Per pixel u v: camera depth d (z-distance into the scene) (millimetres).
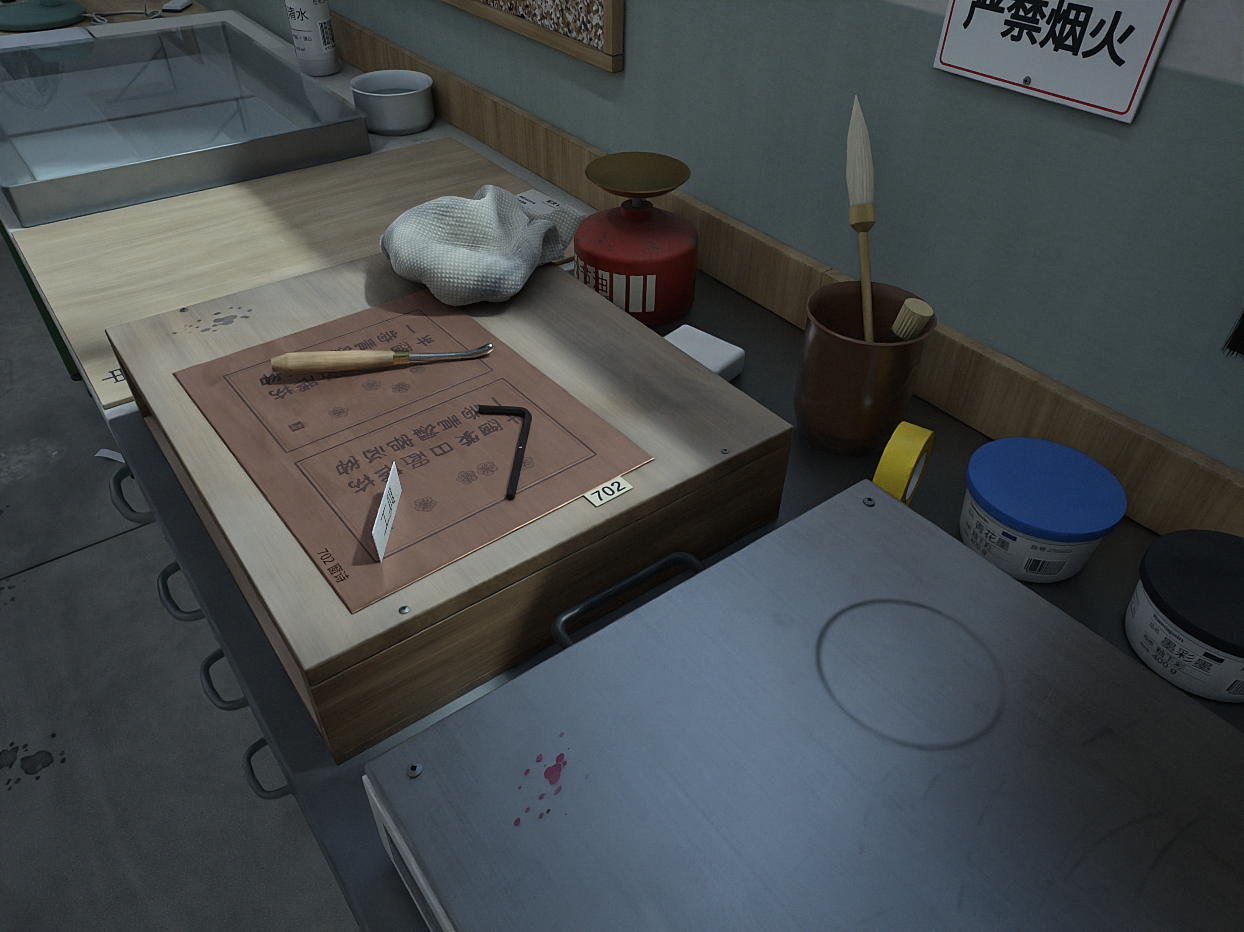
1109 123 604
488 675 557
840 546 530
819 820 396
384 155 1230
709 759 419
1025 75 631
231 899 1291
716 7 849
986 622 486
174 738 1493
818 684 453
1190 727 437
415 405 633
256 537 530
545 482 569
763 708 441
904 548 529
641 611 489
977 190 701
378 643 478
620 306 878
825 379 699
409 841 387
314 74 1510
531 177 1193
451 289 716
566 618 512
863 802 403
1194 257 594
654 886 373
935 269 760
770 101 838
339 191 1133
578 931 359
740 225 921
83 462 2043
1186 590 548
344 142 1218
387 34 1446
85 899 1291
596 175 859
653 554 599
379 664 488
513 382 656
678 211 983
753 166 888
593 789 406
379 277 783
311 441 599
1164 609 543
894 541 534
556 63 1095
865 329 729
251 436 603
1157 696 451
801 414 739
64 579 1766
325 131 1195
